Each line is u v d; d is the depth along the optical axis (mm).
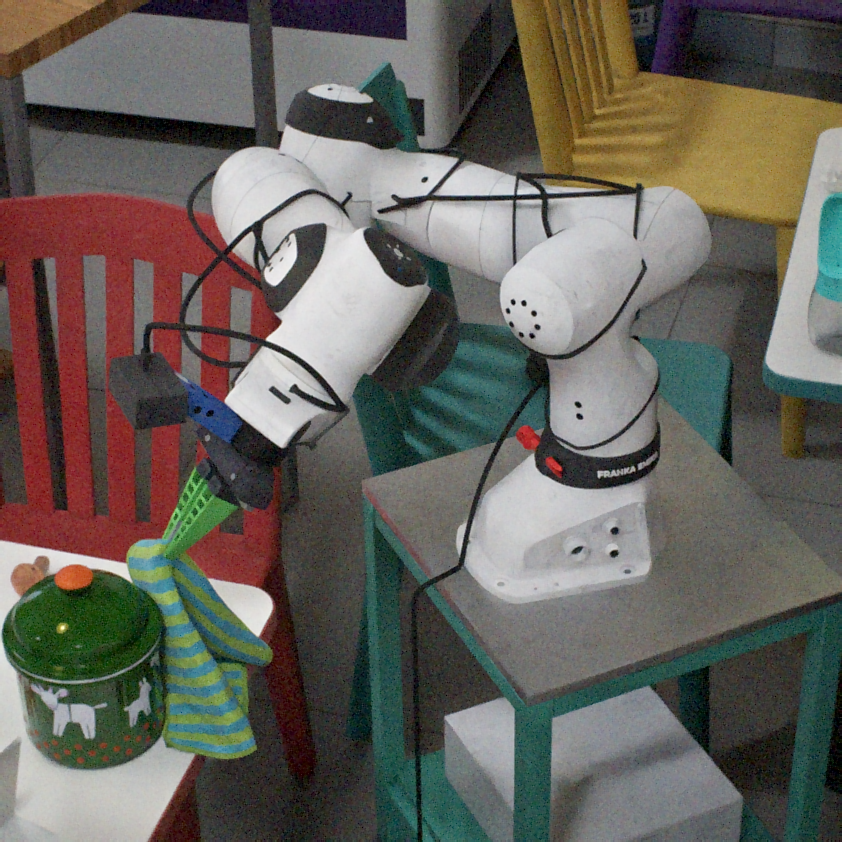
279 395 1943
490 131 4626
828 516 3582
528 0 3429
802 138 3691
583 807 2623
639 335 4008
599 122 3739
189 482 2037
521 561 2402
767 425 3784
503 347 3200
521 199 2297
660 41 4200
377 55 4329
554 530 2391
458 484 2573
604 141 3686
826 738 2537
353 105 2372
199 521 2020
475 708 2763
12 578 2275
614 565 2436
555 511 2392
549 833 2417
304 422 1940
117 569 2317
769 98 3807
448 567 2454
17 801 2046
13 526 2885
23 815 2032
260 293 2691
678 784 2650
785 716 3211
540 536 2391
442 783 2802
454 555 2470
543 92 3511
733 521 2511
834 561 3491
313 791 3105
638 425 2362
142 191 4450
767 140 3686
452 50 4344
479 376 3143
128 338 2787
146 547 2075
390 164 2408
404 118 3057
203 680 2077
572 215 2327
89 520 2893
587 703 2333
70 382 2825
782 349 2626
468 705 3242
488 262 2351
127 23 4440
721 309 4073
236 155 2332
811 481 3657
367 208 2412
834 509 3597
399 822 2870
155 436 2828
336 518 3597
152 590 2065
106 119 4701
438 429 3043
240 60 4419
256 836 3036
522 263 2235
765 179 3581
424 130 4395
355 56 4344
